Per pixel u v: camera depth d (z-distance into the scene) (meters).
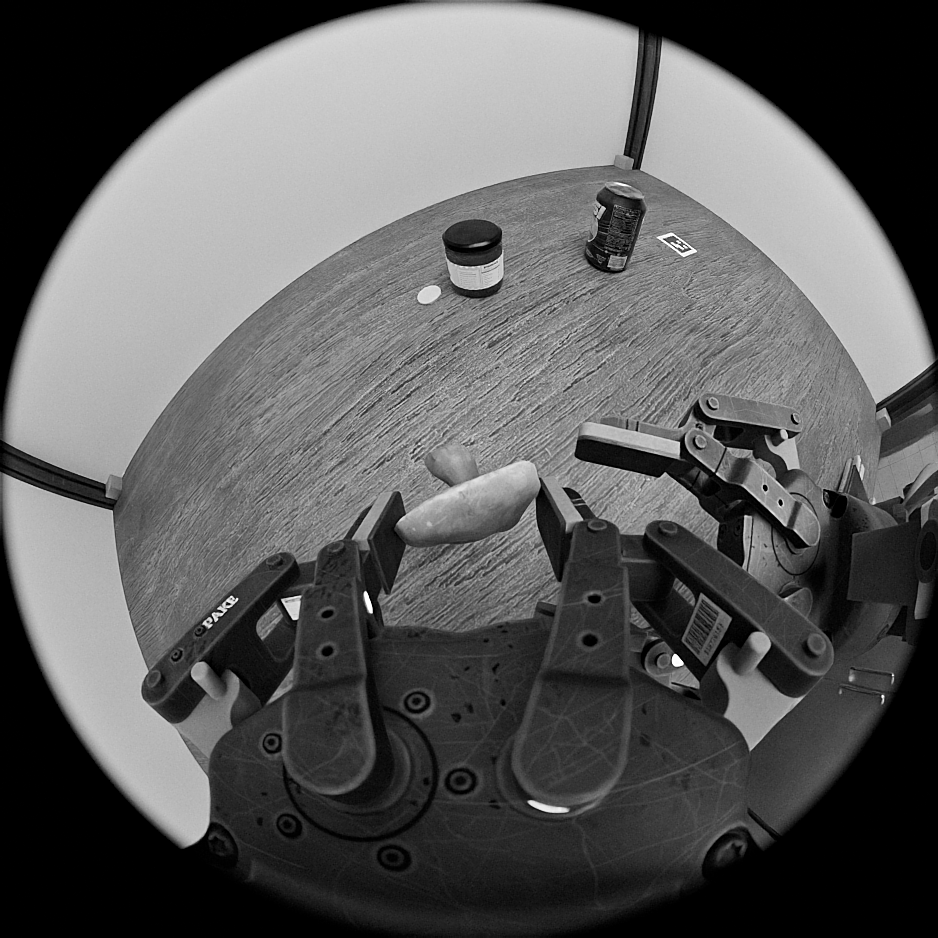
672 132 0.262
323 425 0.298
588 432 0.099
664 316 0.297
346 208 0.325
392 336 0.319
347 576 0.064
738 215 0.323
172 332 0.279
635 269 0.321
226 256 0.261
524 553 0.248
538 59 0.137
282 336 0.346
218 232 0.220
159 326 0.251
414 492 0.270
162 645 0.246
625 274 0.319
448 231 0.256
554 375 0.286
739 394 0.263
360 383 0.306
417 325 0.319
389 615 0.244
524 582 0.241
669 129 0.259
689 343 0.284
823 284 0.234
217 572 0.268
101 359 0.183
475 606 0.240
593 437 0.098
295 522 0.274
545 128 0.308
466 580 0.246
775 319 0.287
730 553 0.082
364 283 0.353
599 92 0.216
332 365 0.318
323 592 0.051
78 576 0.170
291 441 0.298
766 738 0.366
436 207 0.398
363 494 0.274
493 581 0.244
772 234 0.279
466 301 0.322
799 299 0.298
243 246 0.269
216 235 0.221
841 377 0.248
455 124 0.259
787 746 0.260
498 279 0.303
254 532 0.276
